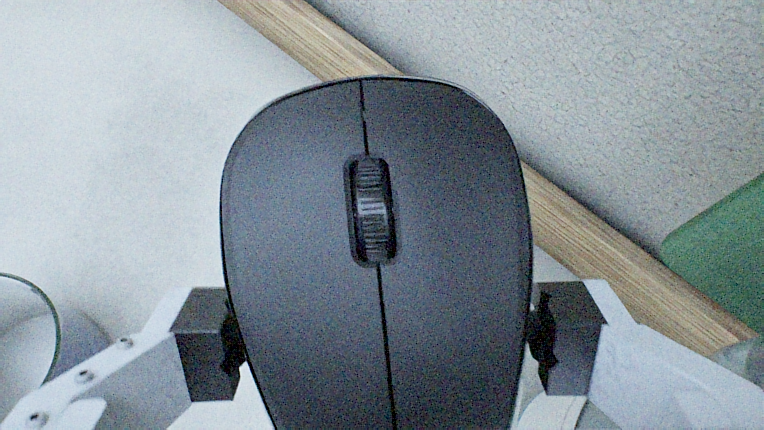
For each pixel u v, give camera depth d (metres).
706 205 0.300
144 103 0.422
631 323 0.098
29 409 0.080
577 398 0.248
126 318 0.357
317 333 0.090
